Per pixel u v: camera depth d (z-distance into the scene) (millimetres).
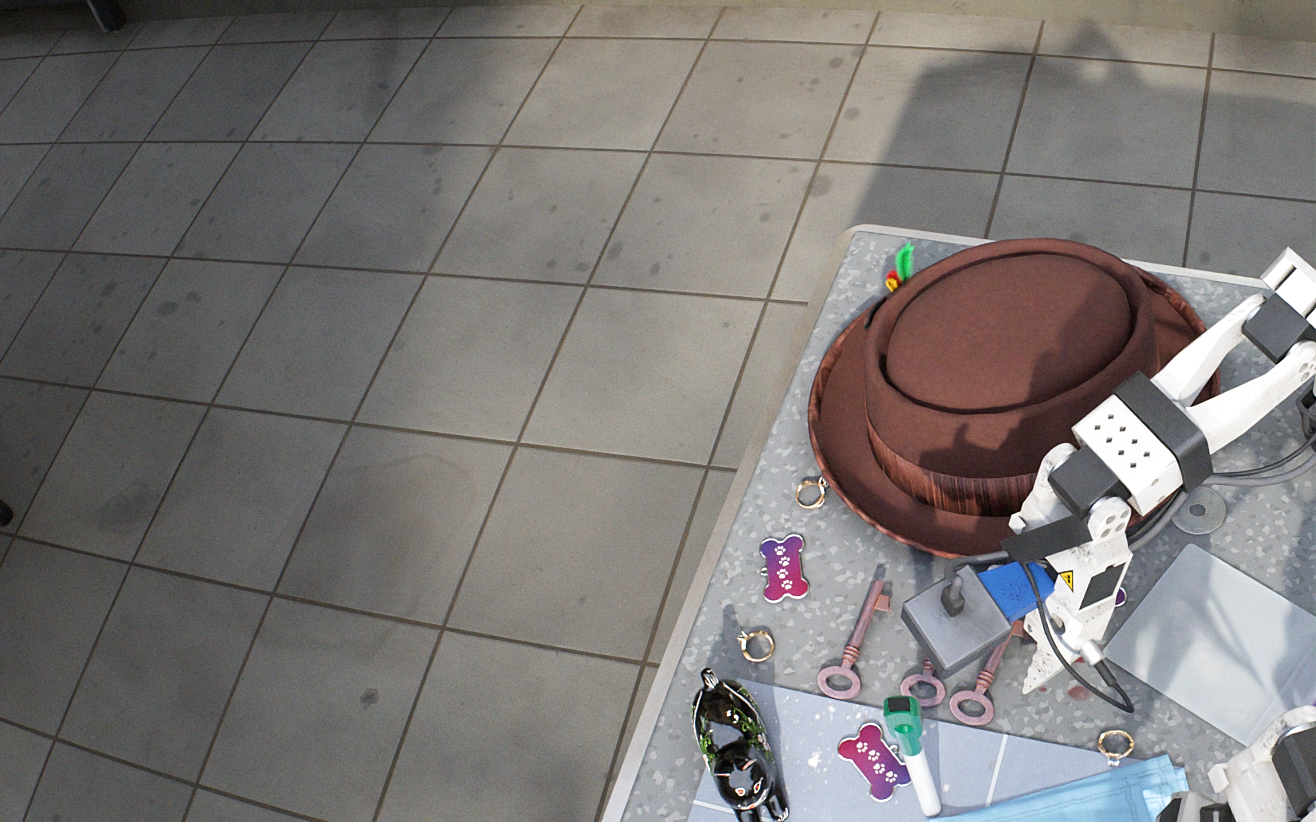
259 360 1979
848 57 2354
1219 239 2089
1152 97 2280
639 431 1890
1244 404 731
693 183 2177
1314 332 749
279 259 2109
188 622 1700
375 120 2310
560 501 1822
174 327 2027
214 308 2049
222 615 1708
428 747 1605
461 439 1884
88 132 2359
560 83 2342
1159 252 2074
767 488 954
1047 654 789
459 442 1881
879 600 891
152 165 2278
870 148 2215
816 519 939
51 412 1925
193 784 1557
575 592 1739
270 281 2080
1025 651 881
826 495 951
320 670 1664
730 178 2181
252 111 2352
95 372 1974
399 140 2272
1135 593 905
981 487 914
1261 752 583
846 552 924
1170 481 727
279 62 2439
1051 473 728
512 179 2198
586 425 1896
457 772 1587
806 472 962
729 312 2014
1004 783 826
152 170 2270
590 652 1688
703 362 1960
